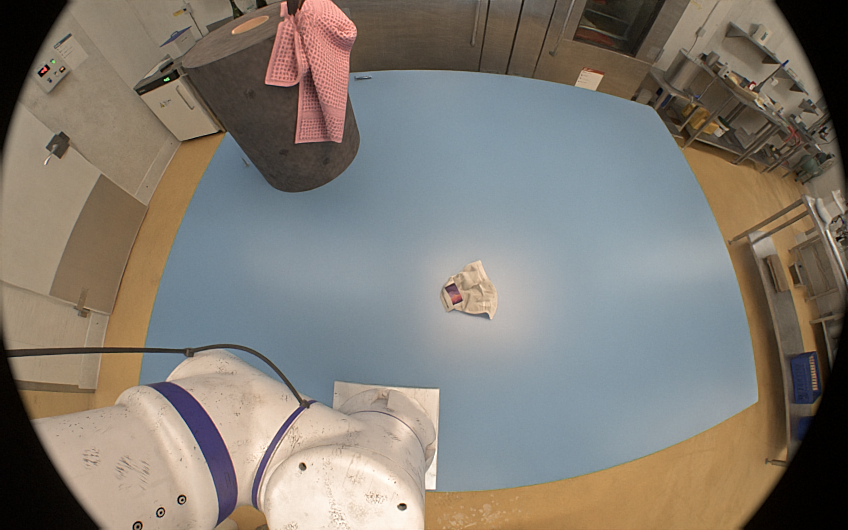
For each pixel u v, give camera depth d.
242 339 0.483
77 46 0.686
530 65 1.248
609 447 0.372
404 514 0.149
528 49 1.155
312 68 0.370
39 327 0.661
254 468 0.164
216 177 0.685
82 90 0.875
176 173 1.918
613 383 0.431
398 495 0.157
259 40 0.292
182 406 0.144
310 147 0.529
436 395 0.434
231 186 0.664
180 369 0.214
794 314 0.940
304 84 0.403
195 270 0.551
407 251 0.568
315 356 0.474
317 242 0.580
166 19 1.279
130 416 0.105
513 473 0.371
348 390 0.437
